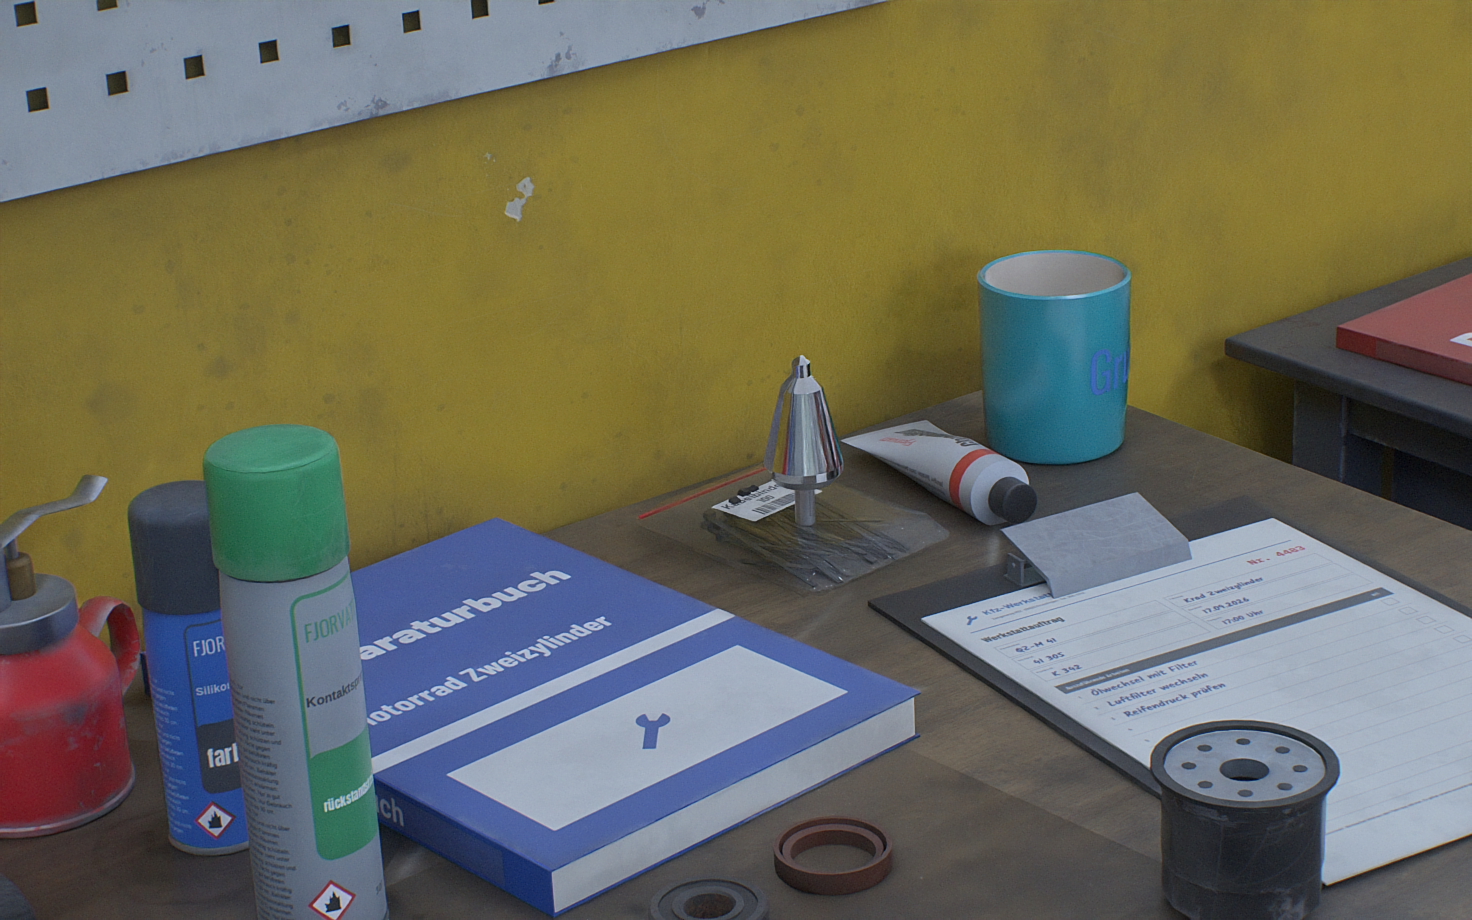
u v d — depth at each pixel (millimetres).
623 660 1340
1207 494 1540
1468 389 1690
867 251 1624
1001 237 1683
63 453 1361
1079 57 1680
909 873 1194
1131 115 1718
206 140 1345
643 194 1521
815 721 1275
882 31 1587
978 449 1526
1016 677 1344
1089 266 1612
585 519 1549
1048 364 1560
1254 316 1832
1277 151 1803
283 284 1407
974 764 1277
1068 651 1366
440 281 1460
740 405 1600
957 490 1517
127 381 1371
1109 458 1592
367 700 1314
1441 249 1924
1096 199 1720
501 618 1388
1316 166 1828
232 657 1119
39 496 1360
